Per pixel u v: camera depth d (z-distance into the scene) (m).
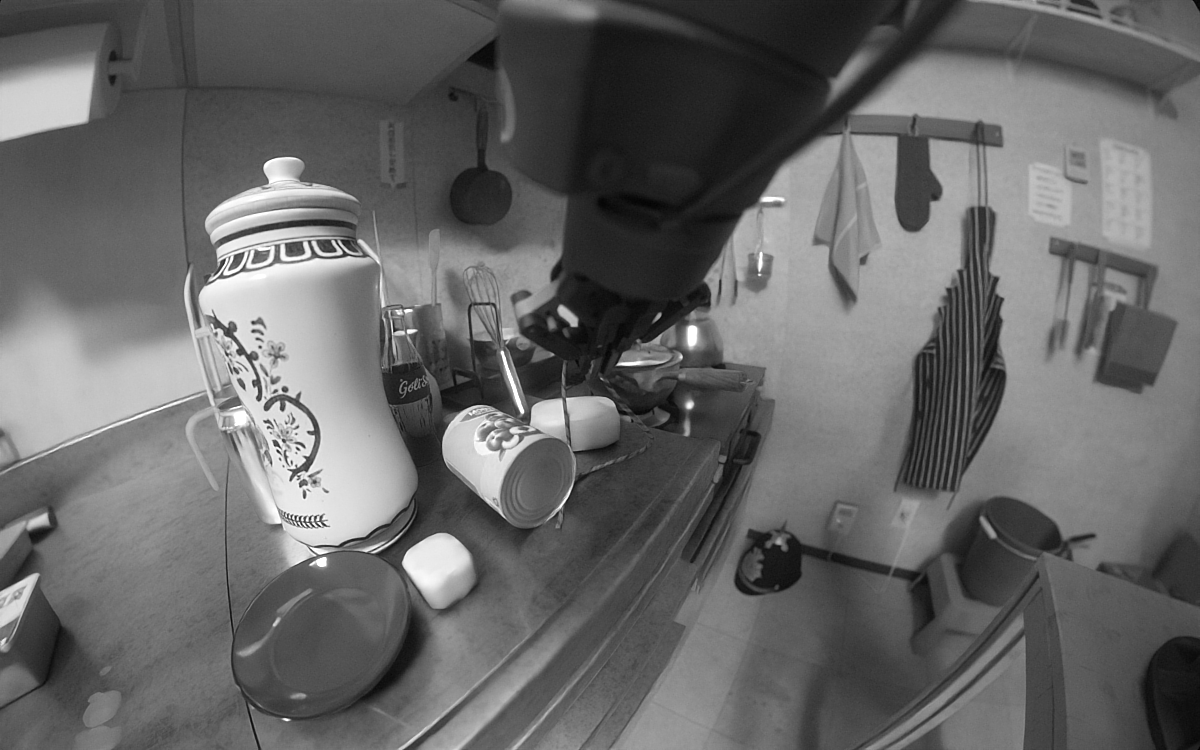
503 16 0.053
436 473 0.326
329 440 0.178
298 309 0.146
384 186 0.545
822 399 0.948
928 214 0.596
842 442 0.936
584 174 0.082
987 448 0.630
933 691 0.213
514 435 0.247
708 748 0.524
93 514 0.136
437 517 0.261
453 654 0.146
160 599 0.107
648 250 0.117
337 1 0.204
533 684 0.133
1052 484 0.480
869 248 0.703
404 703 0.113
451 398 0.525
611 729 0.312
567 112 0.065
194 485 0.248
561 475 0.266
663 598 0.368
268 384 0.146
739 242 0.969
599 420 0.358
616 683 0.266
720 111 0.067
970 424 0.596
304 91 0.358
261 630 0.117
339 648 0.129
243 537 0.197
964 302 0.581
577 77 0.057
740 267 0.992
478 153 0.650
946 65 0.414
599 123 0.069
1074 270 0.359
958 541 0.716
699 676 0.724
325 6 0.203
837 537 1.006
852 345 0.851
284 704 0.083
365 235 0.542
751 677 0.691
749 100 0.063
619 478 0.316
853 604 0.832
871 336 0.809
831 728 0.488
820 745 0.457
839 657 0.674
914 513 0.808
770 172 0.064
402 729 0.100
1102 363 0.335
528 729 0.135
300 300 0.145
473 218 0.670
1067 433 0.439
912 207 0.618
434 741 0.095
